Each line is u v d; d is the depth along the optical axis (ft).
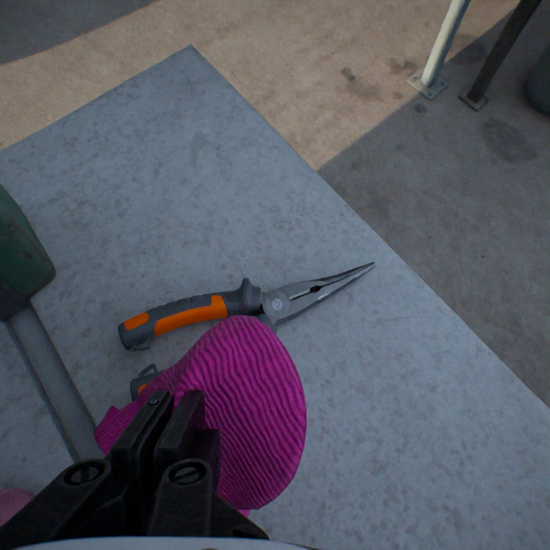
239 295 1.044
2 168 1.275
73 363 1.021
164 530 0.238
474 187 4.749
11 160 1.291
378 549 0.877
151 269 1.146
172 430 0.345
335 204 1.275
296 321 1.097
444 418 1.005
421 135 5.072
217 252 1.180
